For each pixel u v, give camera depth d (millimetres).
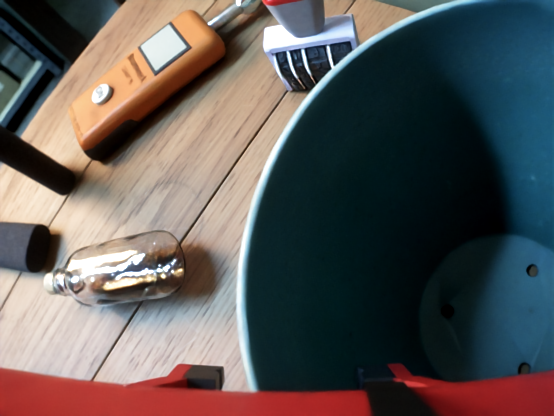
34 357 279
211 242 262
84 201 311
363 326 177
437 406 68
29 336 287
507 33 132
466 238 206
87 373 259
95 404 68
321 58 238
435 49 139
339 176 158
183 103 311
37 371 273
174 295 257
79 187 319
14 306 302
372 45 127
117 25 383
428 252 204
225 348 235
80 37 1730
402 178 181
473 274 201
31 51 1689
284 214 135
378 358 175
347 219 169
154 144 306
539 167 175
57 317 283
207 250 261
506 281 194
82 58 383
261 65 299
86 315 275
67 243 303
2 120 1733
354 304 176
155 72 294
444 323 198
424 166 182
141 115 306
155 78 294
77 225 305
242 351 106
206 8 344
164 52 298
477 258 203
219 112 296
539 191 182
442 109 163
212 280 253
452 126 171
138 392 76
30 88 1779
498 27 130
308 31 222
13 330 295
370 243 183
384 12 281
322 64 241
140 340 254
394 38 129
